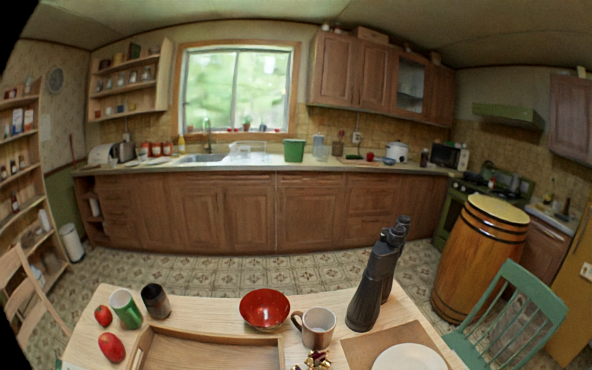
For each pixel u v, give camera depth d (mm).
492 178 1649
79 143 1301
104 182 1192
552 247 834
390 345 423
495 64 1594
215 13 1359
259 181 1624
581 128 610
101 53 1127
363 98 1851
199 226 1610
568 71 661
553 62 782
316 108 2097
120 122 1547
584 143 605
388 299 593
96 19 580
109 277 1126
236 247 1757
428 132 2522
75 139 1212
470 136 2243
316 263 1905
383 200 1971
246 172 1573
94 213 1339
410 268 1864
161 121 1715
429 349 377
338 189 1812
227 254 1829
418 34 1621
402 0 1086
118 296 340
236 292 1433
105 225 1455
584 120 559
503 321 824
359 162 1831
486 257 940
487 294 608
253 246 1794
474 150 2198
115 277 1160
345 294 615
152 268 1439
